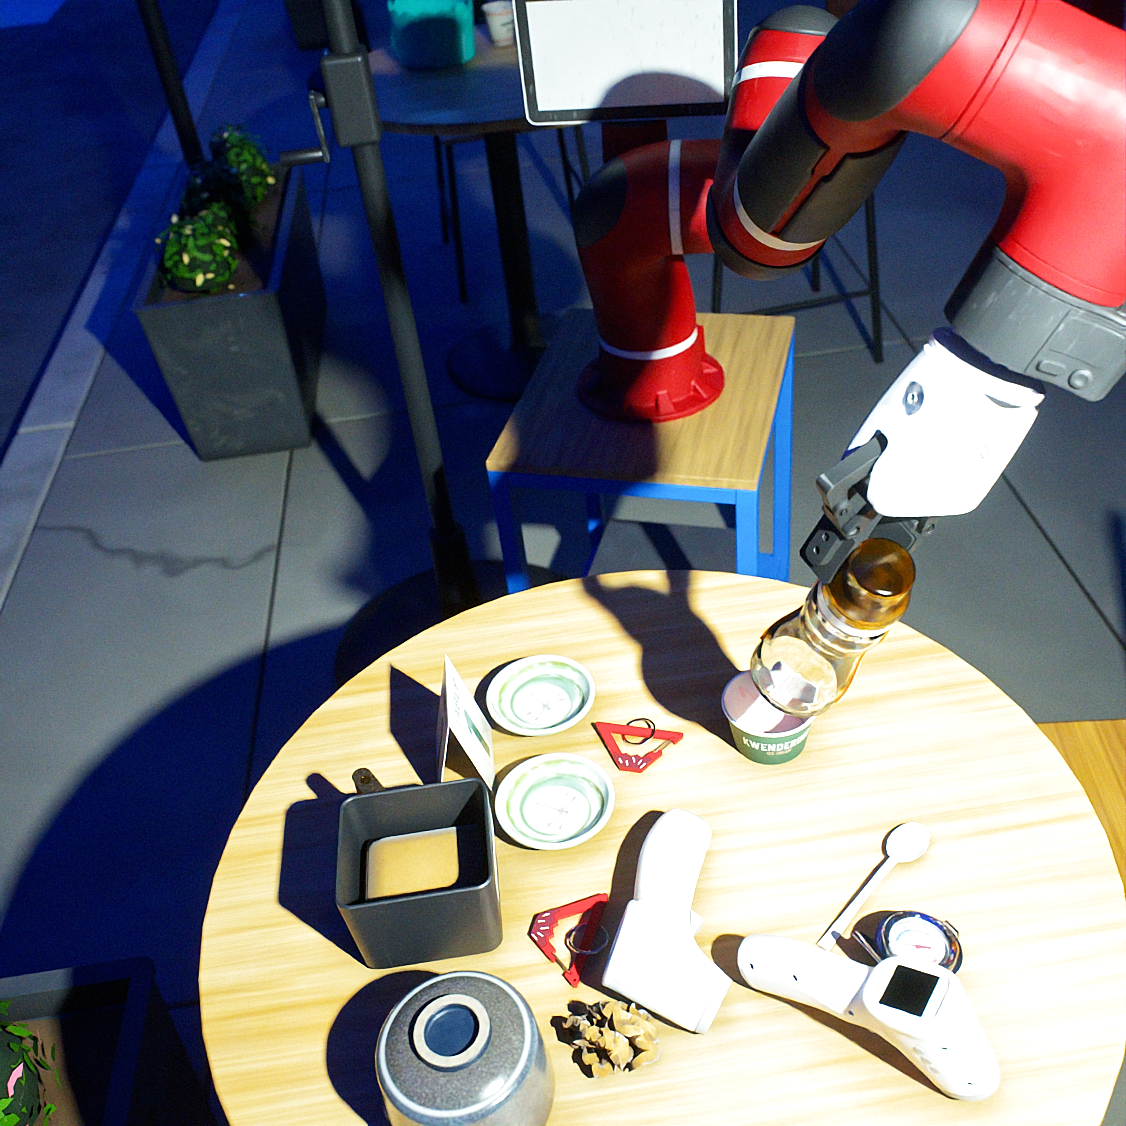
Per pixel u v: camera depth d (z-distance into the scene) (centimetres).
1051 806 93.6
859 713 102.9
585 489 158.0
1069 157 60.5
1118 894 87.0
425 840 90.3
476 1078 72.1
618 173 140.0
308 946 89.4
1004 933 85.3
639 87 141.9
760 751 98.1
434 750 103.8
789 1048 80.0
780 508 203.6
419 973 86.8
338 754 104.4
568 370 176.1
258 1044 83.5
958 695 103.6
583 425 164.0
